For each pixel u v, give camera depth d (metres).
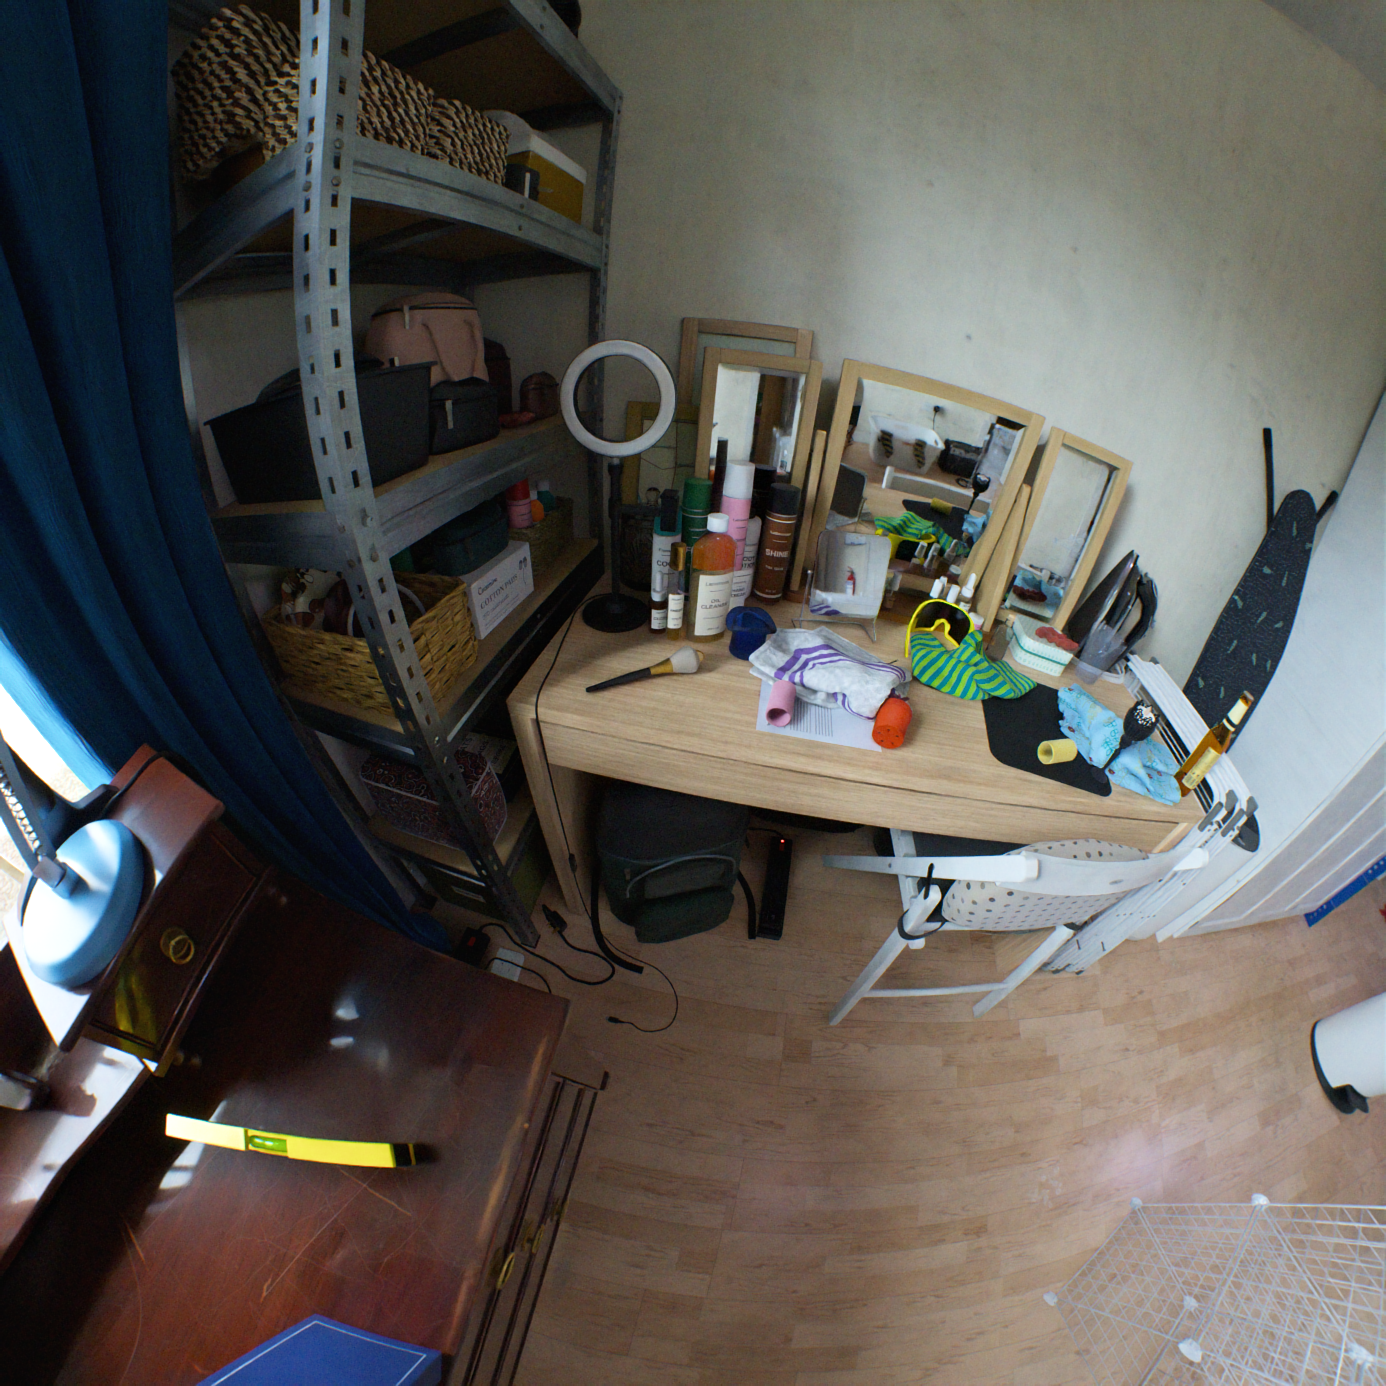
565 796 0.846
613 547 0.726
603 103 0.384
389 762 0.761
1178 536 0.717
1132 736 0.500
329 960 0.296
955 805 0.605
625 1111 0.736
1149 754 0.585
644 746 0.642
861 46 0.274
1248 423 0.471
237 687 0.442
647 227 0.621
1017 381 0.664
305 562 0.386
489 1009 0.299
